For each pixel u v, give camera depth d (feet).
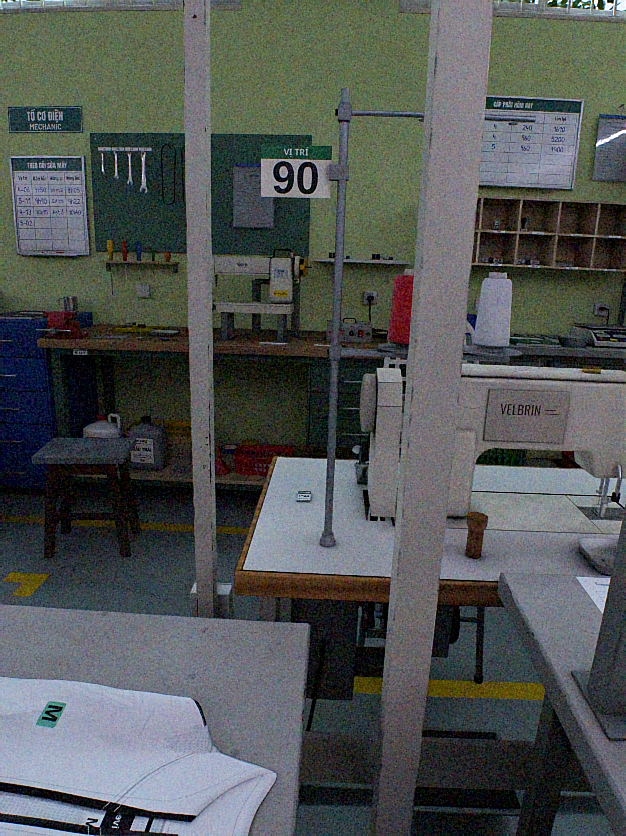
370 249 9.995
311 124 9.488
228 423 10.956
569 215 9.684
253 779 1.776
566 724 1.738
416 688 2.215
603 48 8.977
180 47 9.243
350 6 8.982
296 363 10.592
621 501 3.753
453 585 2.709
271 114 9.471
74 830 1.553
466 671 5.629
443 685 5.426
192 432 2.781
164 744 1.870
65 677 2.202
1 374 8.787
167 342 8.302
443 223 1.753
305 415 10.851
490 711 5.103
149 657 2.342
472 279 10.058
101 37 9.241
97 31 9.218
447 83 1.647
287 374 10.654
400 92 9.298
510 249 9.485
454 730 4.525
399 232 9.898
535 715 5.059
